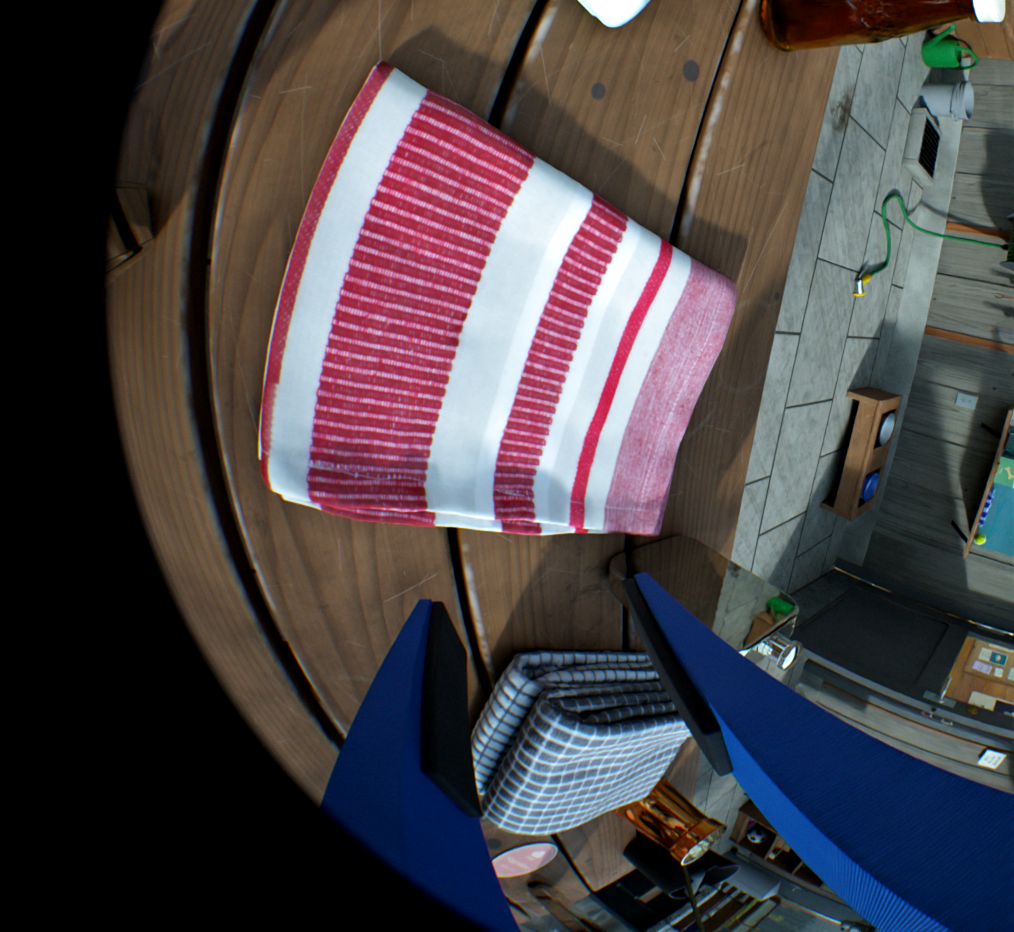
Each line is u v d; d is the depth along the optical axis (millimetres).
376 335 108
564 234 178
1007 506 2176
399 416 117
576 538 211
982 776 1817
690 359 254
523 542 180
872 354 2466
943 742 2039
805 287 1774
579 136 185
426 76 114
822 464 2193
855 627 1963
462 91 130
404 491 112
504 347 161
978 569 2228
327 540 83
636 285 218
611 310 210
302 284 77
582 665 196
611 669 208
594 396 208
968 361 2449
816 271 1821
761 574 1871
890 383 2650
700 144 258
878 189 2172
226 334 51
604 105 192
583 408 203
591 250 192
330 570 80
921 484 2480
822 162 1716
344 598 83
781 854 2116
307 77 68
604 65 186
